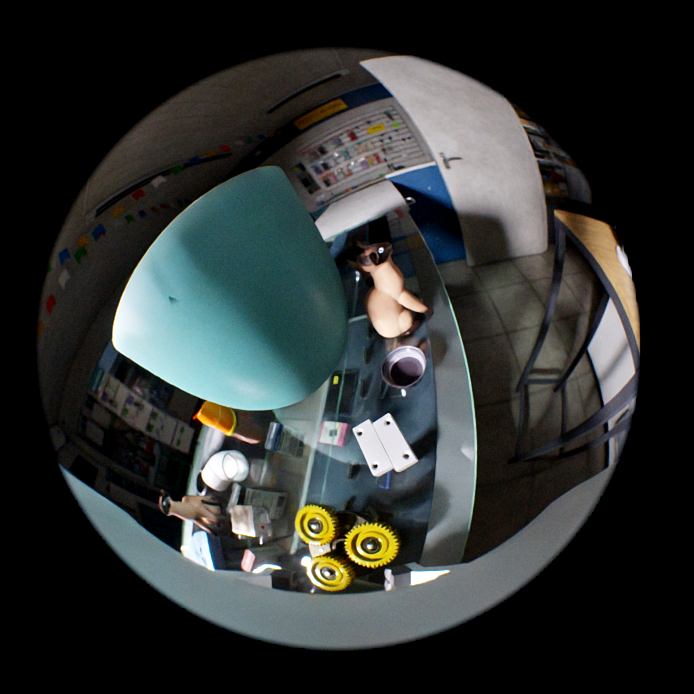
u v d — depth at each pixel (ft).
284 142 6.143
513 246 3.581
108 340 5.274
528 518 0.992
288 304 0.495
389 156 6.457
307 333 0.578
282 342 0.525
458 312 4.192
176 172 2.683
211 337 0.400
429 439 1.716
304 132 5.622
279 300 0.472
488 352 3.250
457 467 0.431
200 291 0.336
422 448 1.699
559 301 2.413
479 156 1.966
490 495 1.788
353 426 2.278
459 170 2.551
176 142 1.656
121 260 4.451
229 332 0.419
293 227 0.462
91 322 3.933
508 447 2.083
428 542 0.316
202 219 0.270
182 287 0.307
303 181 8.379
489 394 2.826
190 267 0.299
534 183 1.622
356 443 2.121
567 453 0.915
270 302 0.456
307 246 0.517
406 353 0.709
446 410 0.558
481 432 2.557
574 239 0.363
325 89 2.496
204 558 0.394
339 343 0.763
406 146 5.681
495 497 1.706
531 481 1.418
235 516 0.541
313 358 0.643
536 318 2.776
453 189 3.047
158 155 1.542
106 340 5.032
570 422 1.362
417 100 1.188
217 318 0.387
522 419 1.911
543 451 0.891
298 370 0.619
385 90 2.596
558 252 0.656
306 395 0.800
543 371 2.244
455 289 4.611
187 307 0.334
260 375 0.539
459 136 1.728
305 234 0.510
